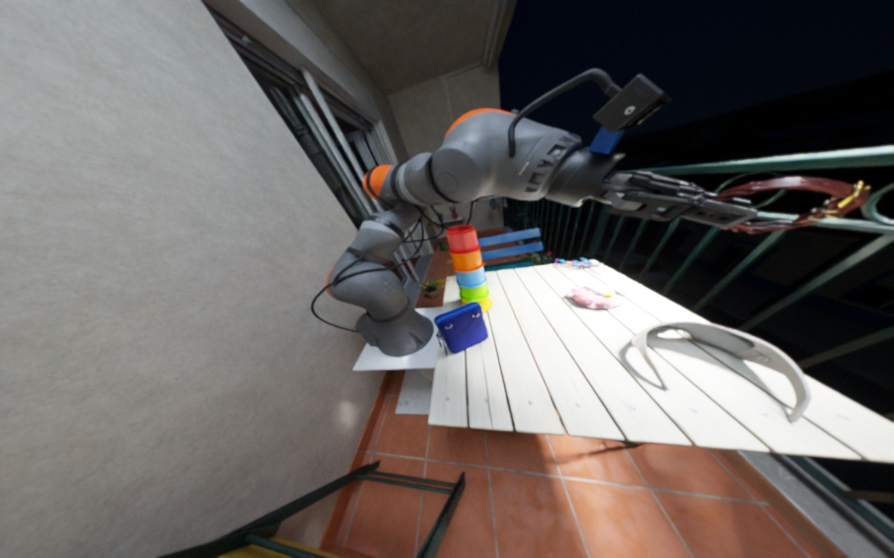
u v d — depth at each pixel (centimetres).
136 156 36.0
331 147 123.3
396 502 60.4
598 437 24.9
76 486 25.4
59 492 24.4
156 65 41.3
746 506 47.1
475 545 50.2
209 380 39.0
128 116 36.1
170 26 44.9
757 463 47.6
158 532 30.2
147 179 36.7
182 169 41.8
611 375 31.3
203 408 37.4
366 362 60.9
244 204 52.2
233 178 50.9
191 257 40.2
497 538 50.5
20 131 26.7
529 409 29.4
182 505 32.9
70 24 32.2
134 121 36.7
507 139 20.7
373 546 53.6
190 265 39.8
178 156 41.6
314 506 53.1
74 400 26.4
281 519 39.2
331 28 123.2
